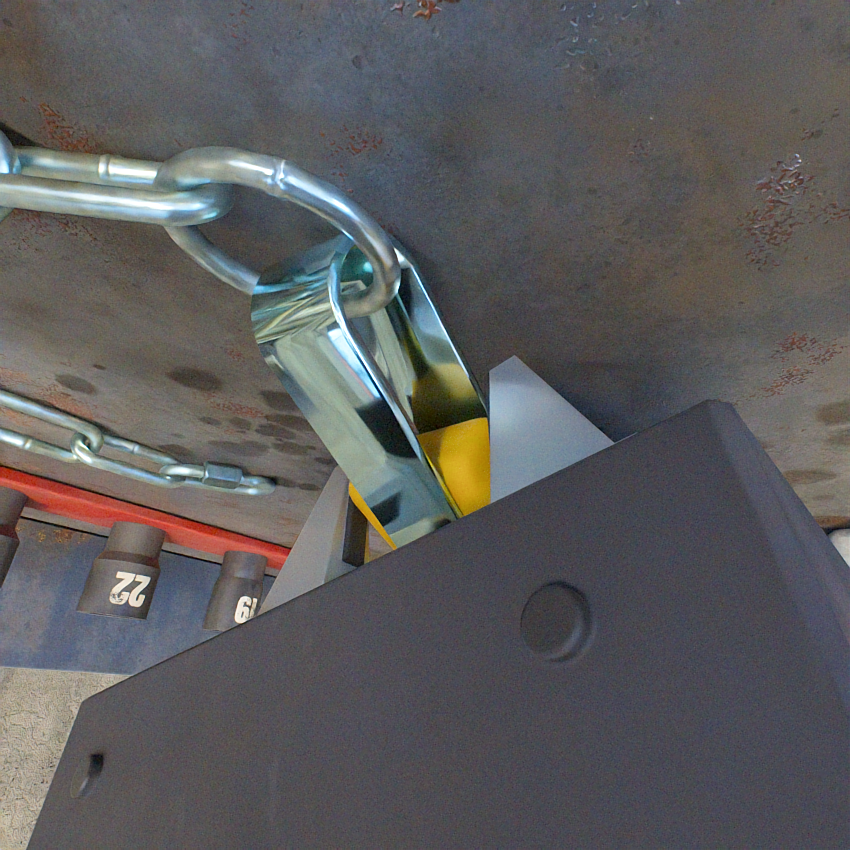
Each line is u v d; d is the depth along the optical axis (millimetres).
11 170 88
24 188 82
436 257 109
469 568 56
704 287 109
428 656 54
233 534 375
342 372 95
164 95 83
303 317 92
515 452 96
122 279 126
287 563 129
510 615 50
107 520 346
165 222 84
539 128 82
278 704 66
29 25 75
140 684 93
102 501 314
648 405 156
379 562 67
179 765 74
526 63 73
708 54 70
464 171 90
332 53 75
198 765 71
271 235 108
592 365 140
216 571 519
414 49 73
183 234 97
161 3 71
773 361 130
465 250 107
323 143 88
